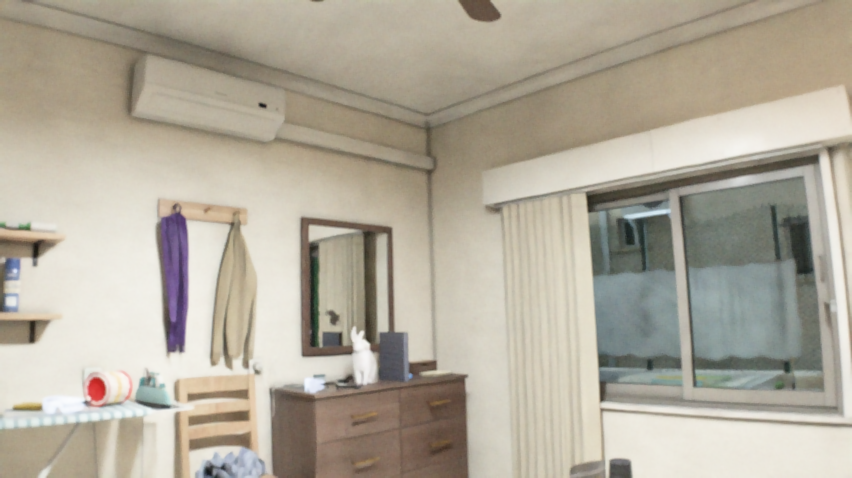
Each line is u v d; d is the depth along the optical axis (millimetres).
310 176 3510
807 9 2466
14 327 2316
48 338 2408
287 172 3397
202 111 2909
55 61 2541
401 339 3330
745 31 2681
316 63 3281
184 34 2853
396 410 3180
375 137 3921
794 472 2385
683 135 2731
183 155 2955
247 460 2617
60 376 2423
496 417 3642
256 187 3240
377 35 2969
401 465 3161
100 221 2626
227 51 3074
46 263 2439
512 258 3500
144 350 2703
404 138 4115
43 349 2388
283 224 3338
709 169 2763
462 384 3579
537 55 3242
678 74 2931
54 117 2520
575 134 3374
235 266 2992
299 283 3368
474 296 3852
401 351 3322
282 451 3019
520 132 3671
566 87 3439
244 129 3122
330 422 2869
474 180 3927
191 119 2912
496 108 3829
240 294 2972
